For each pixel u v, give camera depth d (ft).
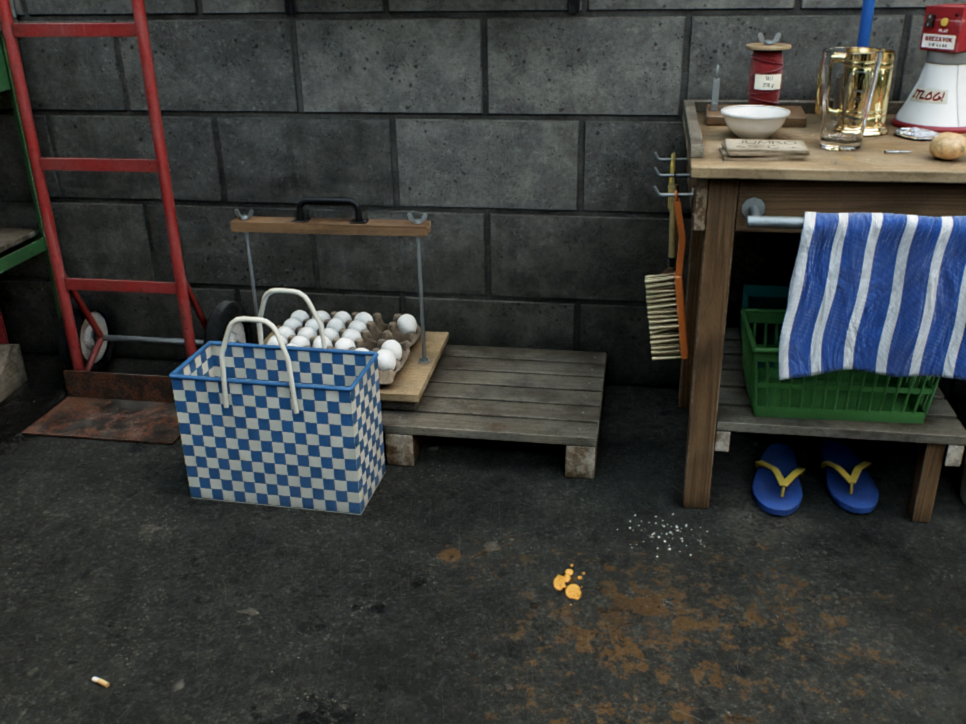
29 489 5.860
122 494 5.786
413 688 4.240
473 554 5.154
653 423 6.497
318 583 4.947
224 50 6.516
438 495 5.707
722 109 5.249
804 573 4.946
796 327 4.652
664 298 5.305
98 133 6.922
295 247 7.032
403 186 6.698
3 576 5.053
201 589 4.919
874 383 5.115
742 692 4.179
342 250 6.976
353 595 4.850
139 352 7.639
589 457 5.781
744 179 4.714
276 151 6.749
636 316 6.802
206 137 6.795
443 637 4.546
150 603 4.822
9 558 5.201
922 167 4.522
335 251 6.989
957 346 4.588
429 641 4.522
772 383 5.200
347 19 6.298
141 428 6.529
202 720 4.089
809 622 4.594
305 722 4.067
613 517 5.456
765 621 4.607
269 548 5.241
